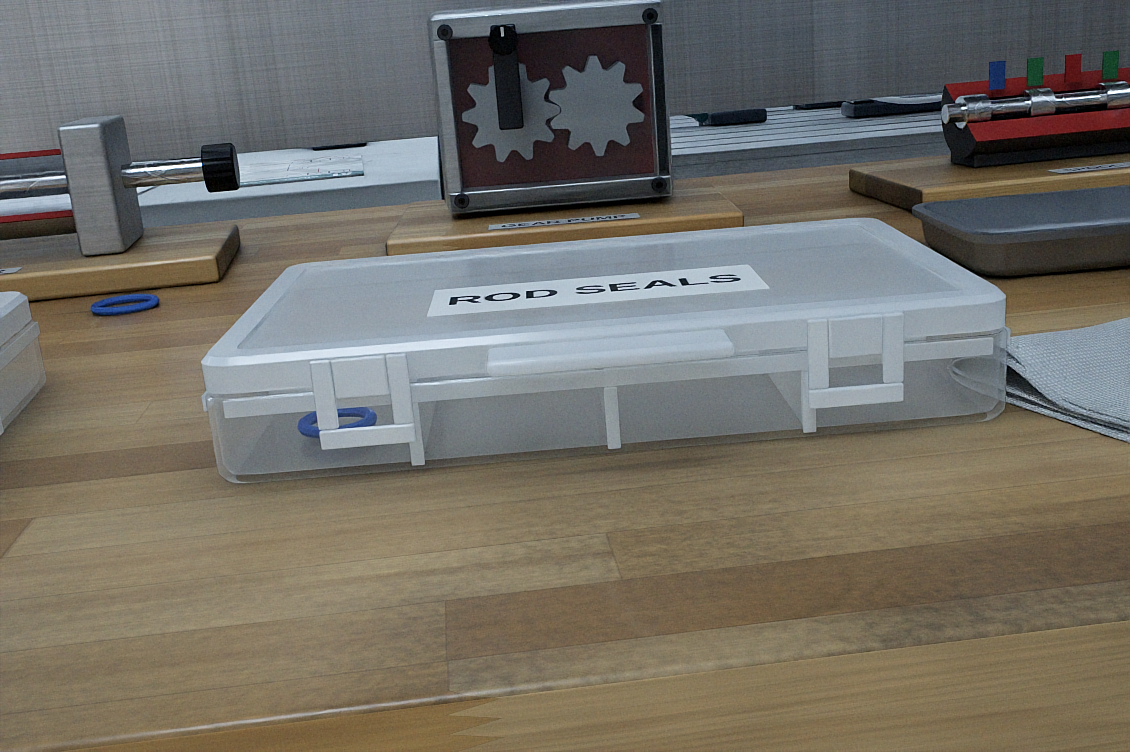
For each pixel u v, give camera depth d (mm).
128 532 341
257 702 248
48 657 274
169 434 424
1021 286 533
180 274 678
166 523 345
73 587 309
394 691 248
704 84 1020
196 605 293
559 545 310
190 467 389
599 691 248
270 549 322
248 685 255
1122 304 492
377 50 986
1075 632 256
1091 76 794
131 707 250
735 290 394
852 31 1021
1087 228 534
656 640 260
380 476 368
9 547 337
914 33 1027
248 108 988
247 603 292
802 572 285
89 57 966
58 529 347
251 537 331
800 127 1246
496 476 361
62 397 480
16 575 319
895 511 315
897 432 370
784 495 330
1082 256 543
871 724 257
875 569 284
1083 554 283
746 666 250
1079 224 628
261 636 276
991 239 536
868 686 254
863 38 1023
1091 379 382
